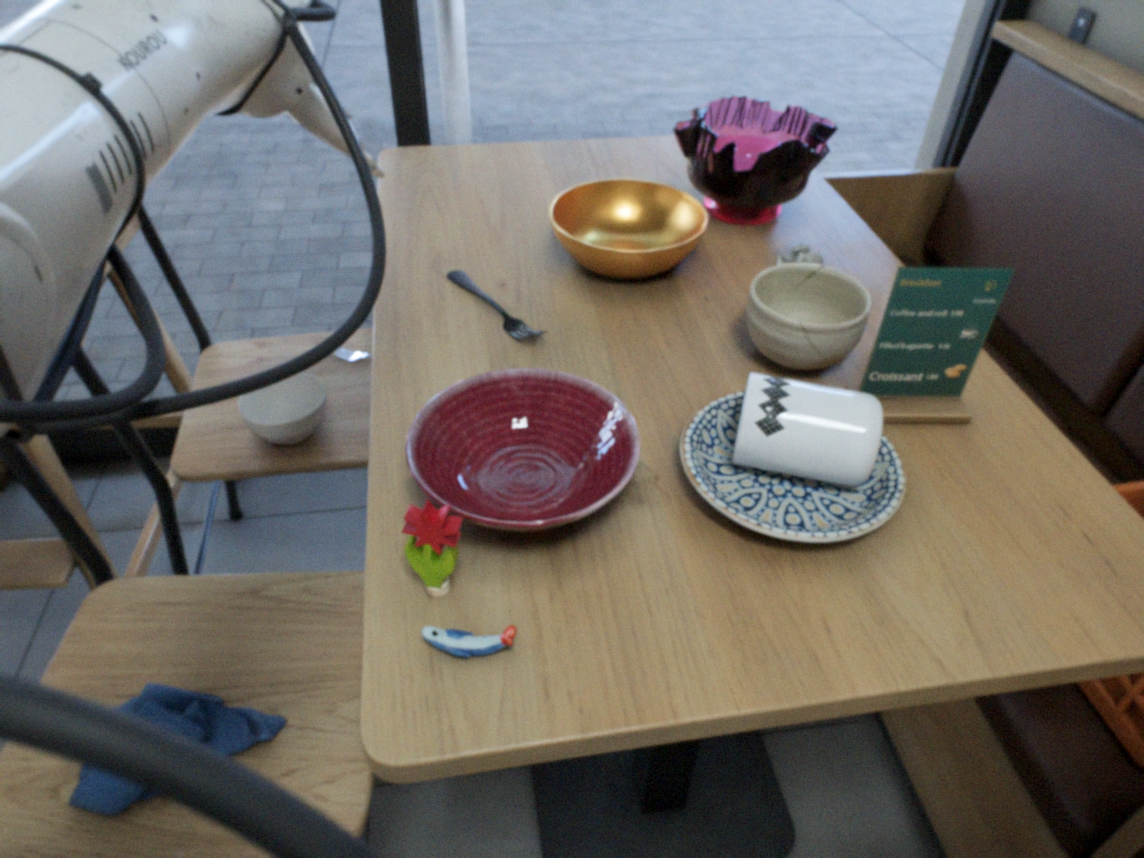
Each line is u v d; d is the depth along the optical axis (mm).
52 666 909
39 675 1404
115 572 1264
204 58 411
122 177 347
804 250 1044
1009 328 1429
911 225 1654
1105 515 731
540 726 564
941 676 602
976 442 802
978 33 1521
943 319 769
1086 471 774
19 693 99
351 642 941
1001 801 986
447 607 638
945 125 1641
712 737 1333
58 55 336
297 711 875
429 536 599
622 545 690
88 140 325
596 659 606
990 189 1479
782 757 1322
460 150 1315
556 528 703
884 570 677
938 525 717
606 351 903
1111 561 690
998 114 1463
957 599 656
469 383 755
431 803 1253
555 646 613
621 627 628
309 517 1692
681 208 1073
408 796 1260
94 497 1721
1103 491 754
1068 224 1304
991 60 1510
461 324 937
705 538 698
